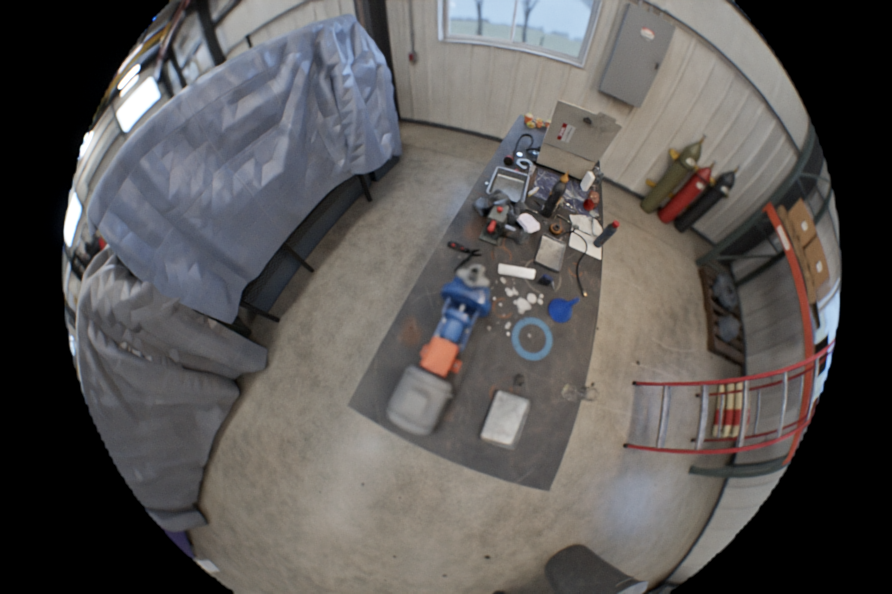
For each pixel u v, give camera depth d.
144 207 0.365
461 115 2.749
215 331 0.924
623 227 2.152
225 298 0.949
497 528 0.870
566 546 0.715
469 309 0.654
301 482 0.948
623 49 1.080
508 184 1.111
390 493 0.998
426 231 2.018
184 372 0.689
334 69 0.982
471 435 0.571
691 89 1.013
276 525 0.678
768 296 1.039
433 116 2.926
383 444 1.170
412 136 2.912
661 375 1.343
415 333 0.729
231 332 1.075
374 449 1.148
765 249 1.175
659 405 1.216
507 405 0.614
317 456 1.074
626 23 0.843
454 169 2.498
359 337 1.527
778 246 0.907
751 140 0.782
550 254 0.895
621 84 1.380
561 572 0.477
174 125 0.363
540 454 0.533
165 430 0.448
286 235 1.329
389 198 2.234
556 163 1.146
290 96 0.869
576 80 1.721
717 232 1.938
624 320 1.609
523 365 0.680
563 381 0.649
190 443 0.642
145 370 0.390
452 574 0.643
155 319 0.487
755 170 0.949
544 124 1.558
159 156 0.361
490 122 2.673
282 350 1.430
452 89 2.442
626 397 1.290
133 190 0.278
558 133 0.957
